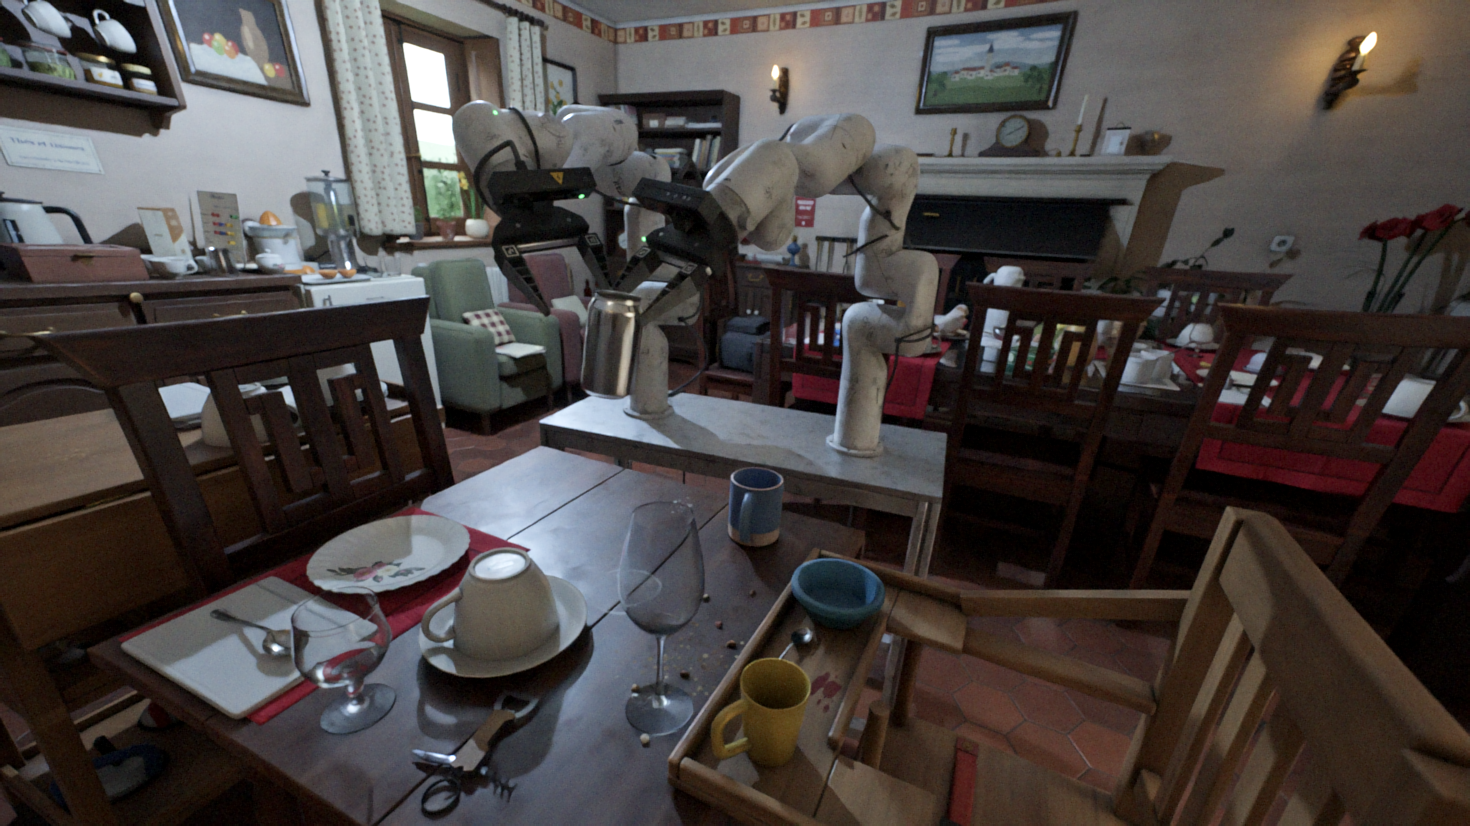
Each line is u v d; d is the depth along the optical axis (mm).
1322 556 1653
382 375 2833
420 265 3412
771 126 4301
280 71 2732
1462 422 1637
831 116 951
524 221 716
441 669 622
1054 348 2328
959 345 2406
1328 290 3299
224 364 843
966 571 2218
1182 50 3252
